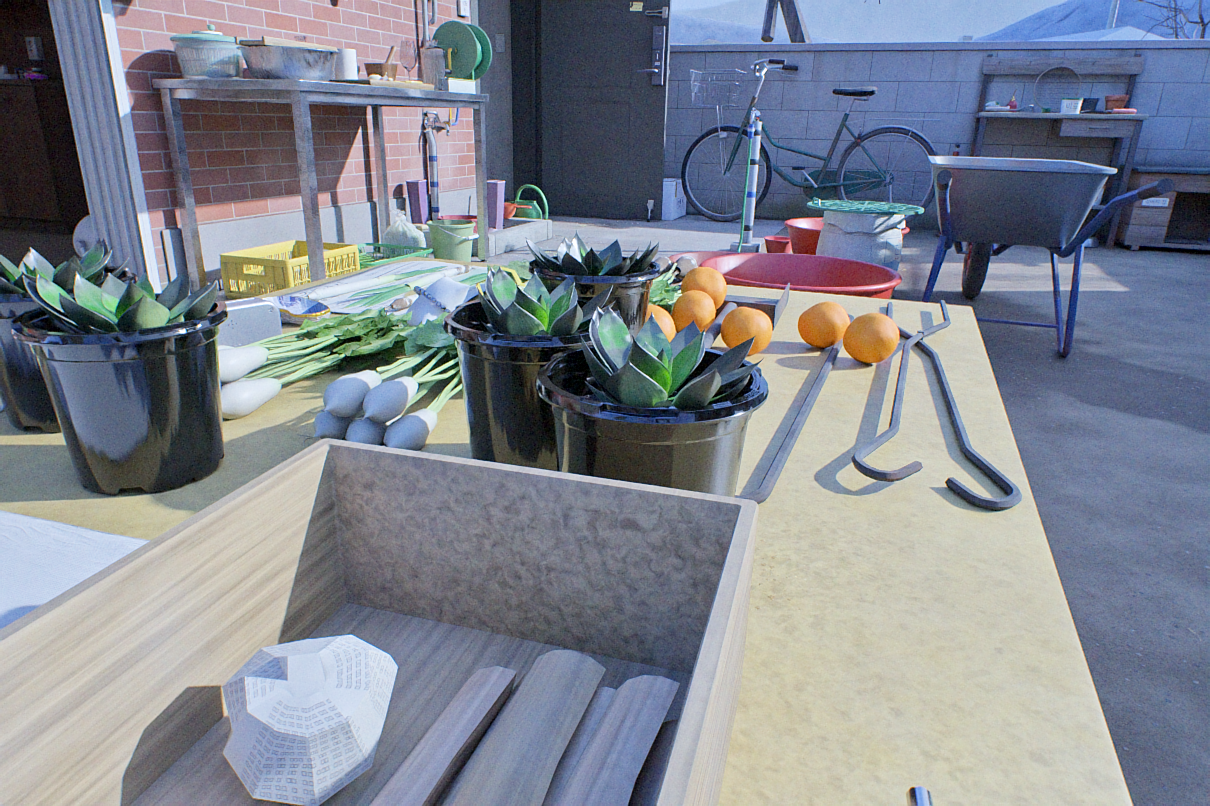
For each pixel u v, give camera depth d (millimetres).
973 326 1080
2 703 243
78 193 4483
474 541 384
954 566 486
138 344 510
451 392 725
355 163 3876
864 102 5492
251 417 698
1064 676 390
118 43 2654
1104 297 3441
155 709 303
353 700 293
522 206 4699
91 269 681
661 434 393
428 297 964
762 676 385
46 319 555
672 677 371
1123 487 1595
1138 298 3442
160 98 2829
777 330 1035
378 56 3927
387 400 614
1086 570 1293
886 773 329
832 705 367
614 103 5496
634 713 299
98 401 517
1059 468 1679
